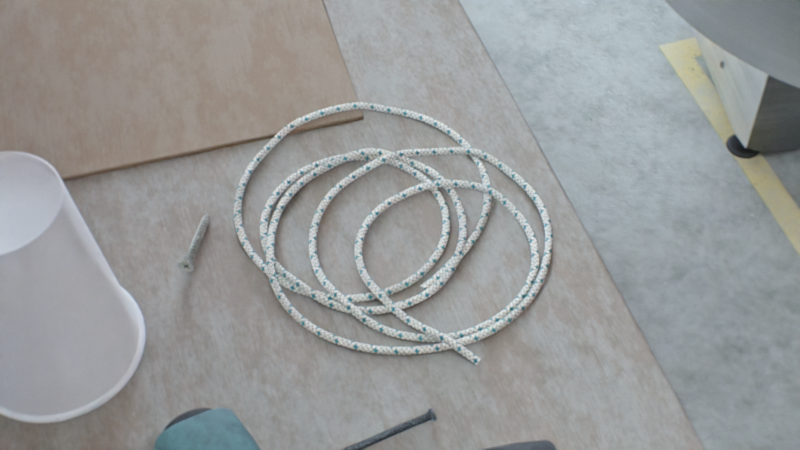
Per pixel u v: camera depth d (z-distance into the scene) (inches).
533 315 23.75
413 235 25.05
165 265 24.61
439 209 25.49
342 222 25.29
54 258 19.95
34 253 19.55
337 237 25.04
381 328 23.40
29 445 21.97
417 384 22.77
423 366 23.03
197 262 24.65
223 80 27.82
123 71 28.06
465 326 23.60
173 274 24.46
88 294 21.09
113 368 22.44
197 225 25.27
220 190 25.88
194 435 20.23
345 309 23.72
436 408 22.44
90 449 21.92
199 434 20.24
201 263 24.63
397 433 22.00
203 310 23.89
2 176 20.59
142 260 24.69
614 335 23.43
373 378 22.87
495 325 23.42
